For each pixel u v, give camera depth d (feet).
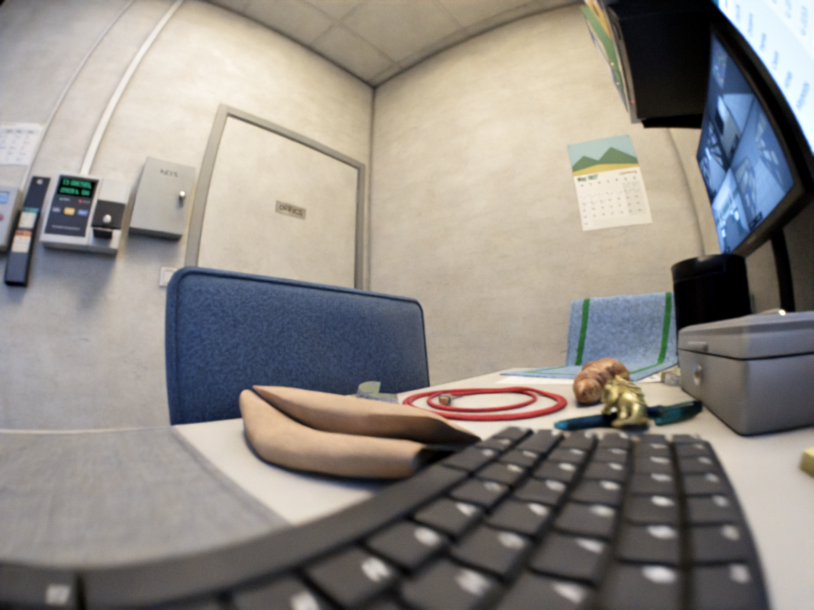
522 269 4.727
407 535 0.238
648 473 0.290
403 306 1.762
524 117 4.652
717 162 1.153
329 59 5.928
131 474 0.374
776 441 0.309
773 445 0.302
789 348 0.330
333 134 6.126
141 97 2.874
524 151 4.684
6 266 1.495
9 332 1.630
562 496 0.285
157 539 0.235
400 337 1.670
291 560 0.189
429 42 5.537
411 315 1.802
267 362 1.067
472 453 0.452
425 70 6.094
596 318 2.411
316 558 0.202
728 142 0.901
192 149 3.779
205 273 0.956
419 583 0.171
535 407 1.067
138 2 2.012
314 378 1.224
